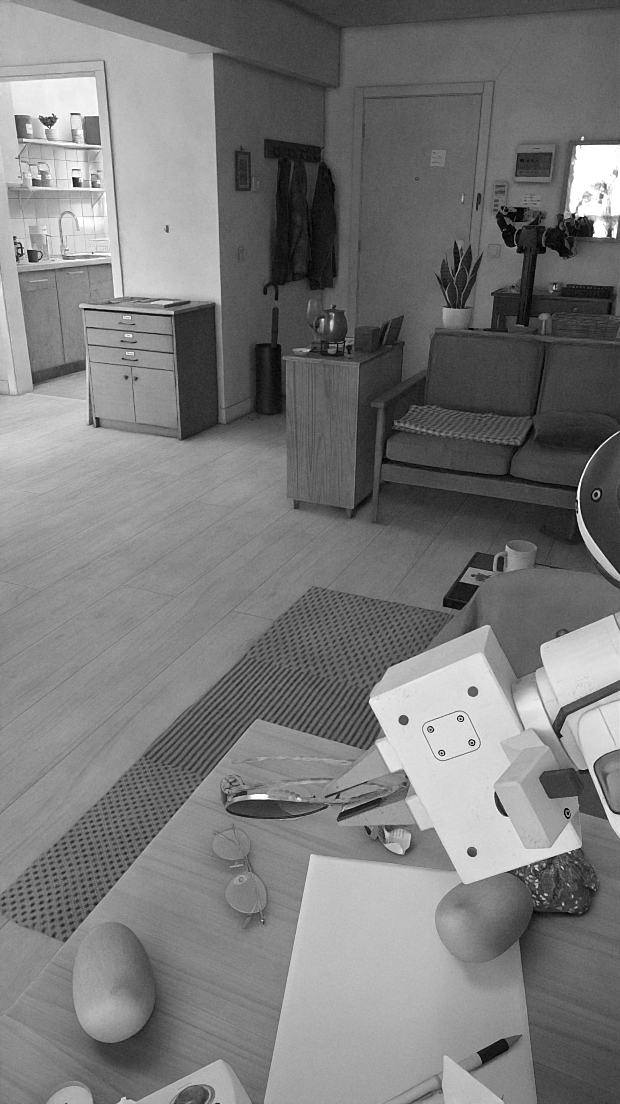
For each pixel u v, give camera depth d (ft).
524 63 16.960
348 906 2.553
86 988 2.028
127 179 16.083
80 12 11.344
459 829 1.526
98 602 9.639
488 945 2.207
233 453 15.279
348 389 11.372
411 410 12.399
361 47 18.165
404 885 2.633
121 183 16.172
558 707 1.449
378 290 20.090
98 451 15.304
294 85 17.423
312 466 12.087
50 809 6.388
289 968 2.346
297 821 2.900
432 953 2.395
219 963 2.360
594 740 1.364
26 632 8.961
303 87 17.816
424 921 2.501
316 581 10.230
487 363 12.318
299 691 7.916
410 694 1.510
